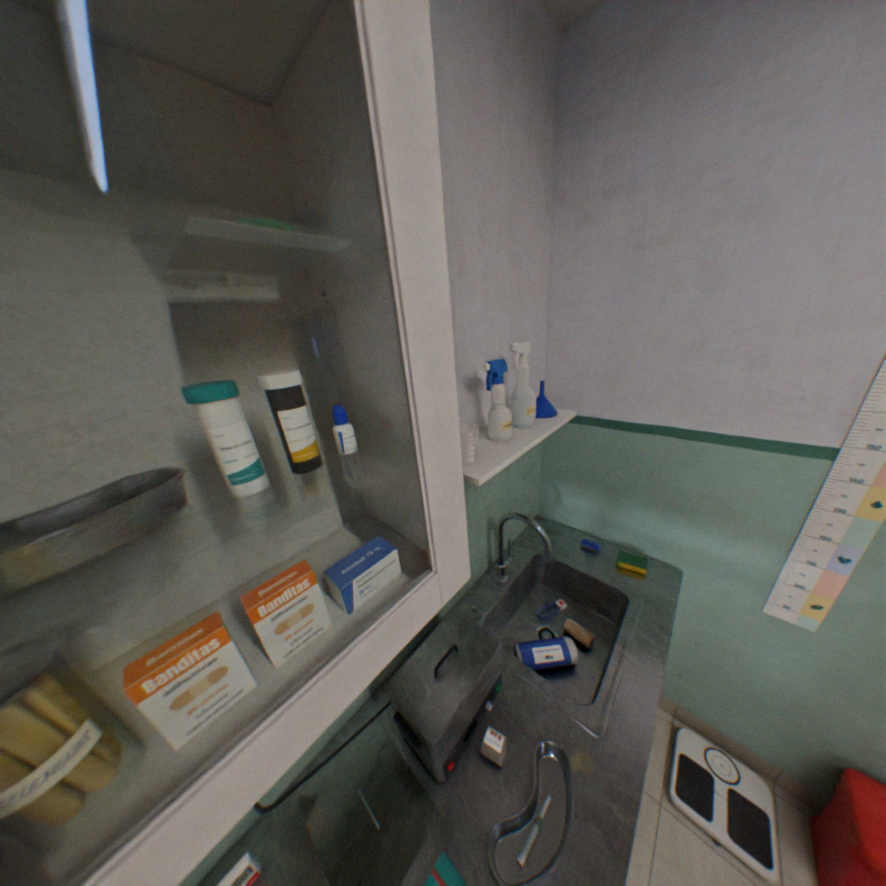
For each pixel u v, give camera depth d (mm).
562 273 1084
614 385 1092
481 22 653
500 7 684
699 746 1264
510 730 734
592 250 997
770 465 877
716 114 728
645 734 705
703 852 1051
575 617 1165
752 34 658
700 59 716
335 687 305
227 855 592
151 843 206
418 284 280
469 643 758
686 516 1078
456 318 785
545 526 1442
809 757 1070
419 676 696
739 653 1112
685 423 984
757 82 674
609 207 928
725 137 730
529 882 510
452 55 614
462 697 649
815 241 693
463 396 876
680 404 976
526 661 969
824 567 870
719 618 1118
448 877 535
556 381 1239
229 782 239
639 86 799
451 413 355
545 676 982
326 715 303
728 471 950
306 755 702
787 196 698
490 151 753
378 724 739
